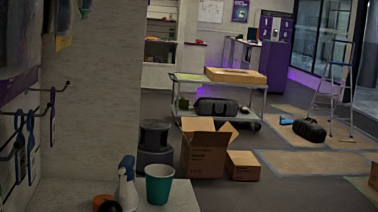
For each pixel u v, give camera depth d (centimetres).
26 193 87.0
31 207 87.1
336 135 486.0
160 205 96.4
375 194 310.6
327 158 395.2
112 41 97.9
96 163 105.1
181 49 616.4
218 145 315.4
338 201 294.8
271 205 282.2
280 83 714.4
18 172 64.6
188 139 352.5
